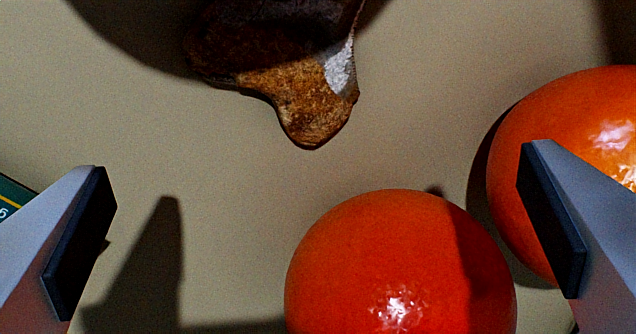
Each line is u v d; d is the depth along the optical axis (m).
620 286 0.093
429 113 0.236
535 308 0.298
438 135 0.241
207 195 0.234
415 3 0.214
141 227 0.235
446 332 0.185
